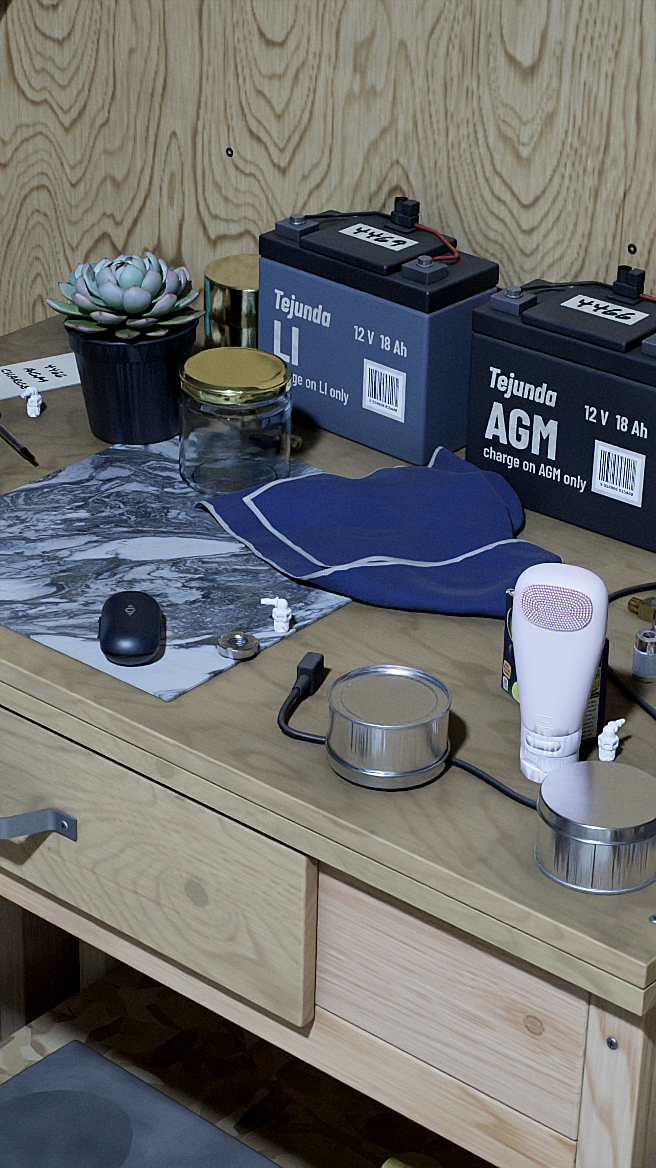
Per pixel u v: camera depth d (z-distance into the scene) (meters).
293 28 2.108
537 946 1.495
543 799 1.509
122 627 1.716
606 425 1.875
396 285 1.962
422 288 1.949
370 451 2.037
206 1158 2.272
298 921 1.632
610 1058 1.516
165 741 1.649
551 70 1.956
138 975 2.559
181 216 2.265
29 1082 2.359
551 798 1.510
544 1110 1.568
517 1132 1.591
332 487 1.915
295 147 2.151
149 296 1.976
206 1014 2.506
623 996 1.464
